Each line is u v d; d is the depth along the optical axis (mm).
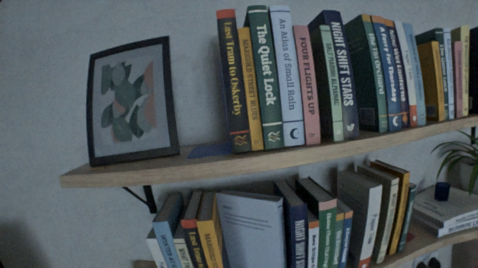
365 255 405
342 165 583
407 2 553
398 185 423
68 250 533
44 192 505
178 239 362
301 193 485
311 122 358
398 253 424
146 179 321
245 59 346
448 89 395
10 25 445
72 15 459
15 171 488
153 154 399
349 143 345
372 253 445
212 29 514
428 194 583
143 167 336
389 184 398
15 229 508
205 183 553
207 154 383
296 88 354
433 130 366
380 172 457
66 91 485
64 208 518
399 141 357
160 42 427
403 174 404
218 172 330
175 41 509
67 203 518
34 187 500
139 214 545
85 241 536
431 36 388
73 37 468
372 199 388
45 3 447
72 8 457
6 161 483
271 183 568
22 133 479
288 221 407
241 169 333
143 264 537
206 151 414
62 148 501
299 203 394
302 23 532
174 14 500
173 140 410
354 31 396
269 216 421
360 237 418
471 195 503
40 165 495
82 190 521
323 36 344
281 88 353
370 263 431
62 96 485
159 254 364
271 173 565
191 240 368
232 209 472
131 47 412
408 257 403
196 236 368
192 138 538
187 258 368
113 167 355
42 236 519
